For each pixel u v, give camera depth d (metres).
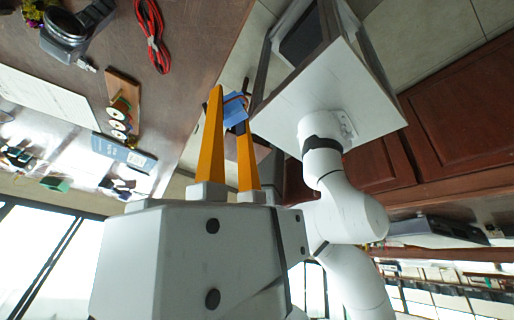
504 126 0.747
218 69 0.405
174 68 0.419
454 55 1.032
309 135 0.527
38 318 2.307
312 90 0.483
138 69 0.435
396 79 1.197
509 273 2.293
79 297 2.560
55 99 0.574
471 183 0.776
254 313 0.077
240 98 0.145
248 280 0.076
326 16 0.472
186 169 2.962
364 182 1.181
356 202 0.345
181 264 0.053
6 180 1.879
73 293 2.544
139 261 0.055
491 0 0.824
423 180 0.930
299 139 0.618
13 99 0.605
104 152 0.845
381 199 1.064
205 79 0.433
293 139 0.674
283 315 0.086
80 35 0.260
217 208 0.072
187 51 0.379
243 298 0.071
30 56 0.447
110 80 0.458
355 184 1.231
